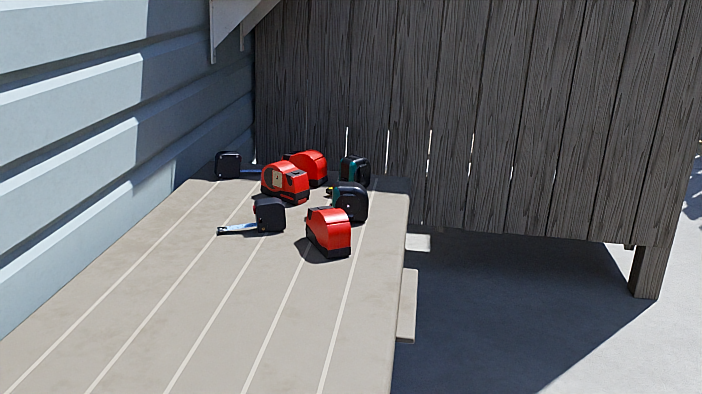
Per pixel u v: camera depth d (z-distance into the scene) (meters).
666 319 2.079
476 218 2.174
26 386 0.772
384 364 0.851
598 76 1.954
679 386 1.740
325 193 1.467
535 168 2.084
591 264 2.447
